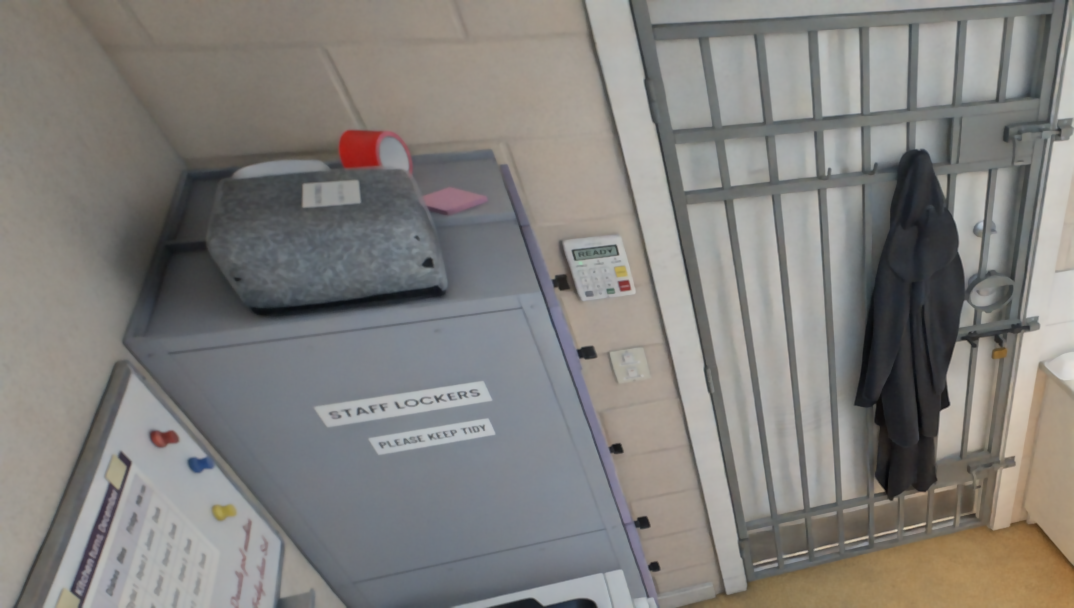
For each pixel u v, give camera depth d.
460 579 1.611
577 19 1.608
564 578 1.703
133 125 1.427
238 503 1.253
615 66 1.668
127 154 1.361
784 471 2.765
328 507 1.402
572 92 1.689
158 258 1.300
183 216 1.440
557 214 1.846
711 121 1.898
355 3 1.492
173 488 1.095
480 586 1.642
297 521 1.401
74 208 1.146
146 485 1.037
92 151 1.257
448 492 1.459
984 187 2.254
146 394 1.112
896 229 2.111
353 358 1.236
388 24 1.525
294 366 1.217
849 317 2.408
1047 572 3.075
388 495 1.423
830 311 2.279
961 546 3.167
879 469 2.772
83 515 0.910
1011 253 2.422
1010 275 2.466
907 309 2.276
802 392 2.549
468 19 1.555
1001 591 3.001
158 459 1.085
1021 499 3.177
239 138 1.574
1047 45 1.954
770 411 2.560
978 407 2.859
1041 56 1.986
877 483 2.963
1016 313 2.504
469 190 1.557
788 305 2.220
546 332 1.304
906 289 2.239
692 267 2.045
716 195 1.938
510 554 1.608
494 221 1.463
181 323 1.191
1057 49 1.967
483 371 1.318
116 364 1.090
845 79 1.931
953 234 2.153
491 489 1.485
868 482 2.835
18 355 0.925
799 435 2.568
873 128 2.035
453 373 1.304
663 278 2.018
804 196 2.099
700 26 1.686
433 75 1.597
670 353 2.184
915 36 1.842
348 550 1.477
